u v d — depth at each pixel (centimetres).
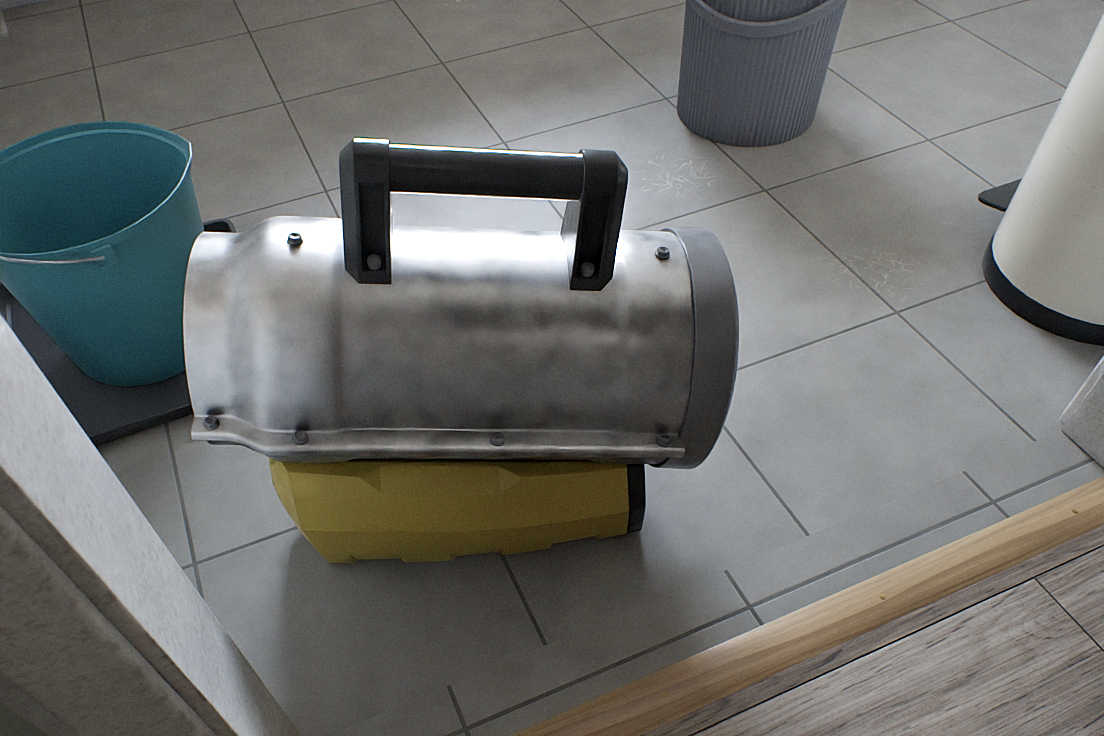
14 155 105.1
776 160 139.1
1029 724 79.1
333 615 89.5
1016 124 142.7
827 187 133.8
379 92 158.8
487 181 64.5
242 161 145.9
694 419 73.7
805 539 92.9
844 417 103.7
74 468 39.4
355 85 160.9
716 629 86.6
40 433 36.4
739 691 82.4
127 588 40.9
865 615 86.4
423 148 63.8
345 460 77.4
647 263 72.5
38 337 119.0
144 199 114.4
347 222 65.7
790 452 100.7
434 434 72.2
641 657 85.0
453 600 90.0
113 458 104.6
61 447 38.6
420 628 88.1
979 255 121.8
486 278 70.1
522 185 65.0
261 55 170.3
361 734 81.2
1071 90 99.4
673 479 98.9
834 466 99.1
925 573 89.1
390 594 90.8
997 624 85.6
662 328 70.9
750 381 108.2
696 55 135.9
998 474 97.3
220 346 67.9
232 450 104.6
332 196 138.1
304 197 138.3
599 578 90.9
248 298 66.9
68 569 36.1
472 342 69.2
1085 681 81.5
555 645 86.2
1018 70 153.8
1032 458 98.6
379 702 83.2
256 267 67.5
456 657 85.9
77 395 111.4
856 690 81.9
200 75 166.1
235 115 155.8
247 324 66.8
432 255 70.7
